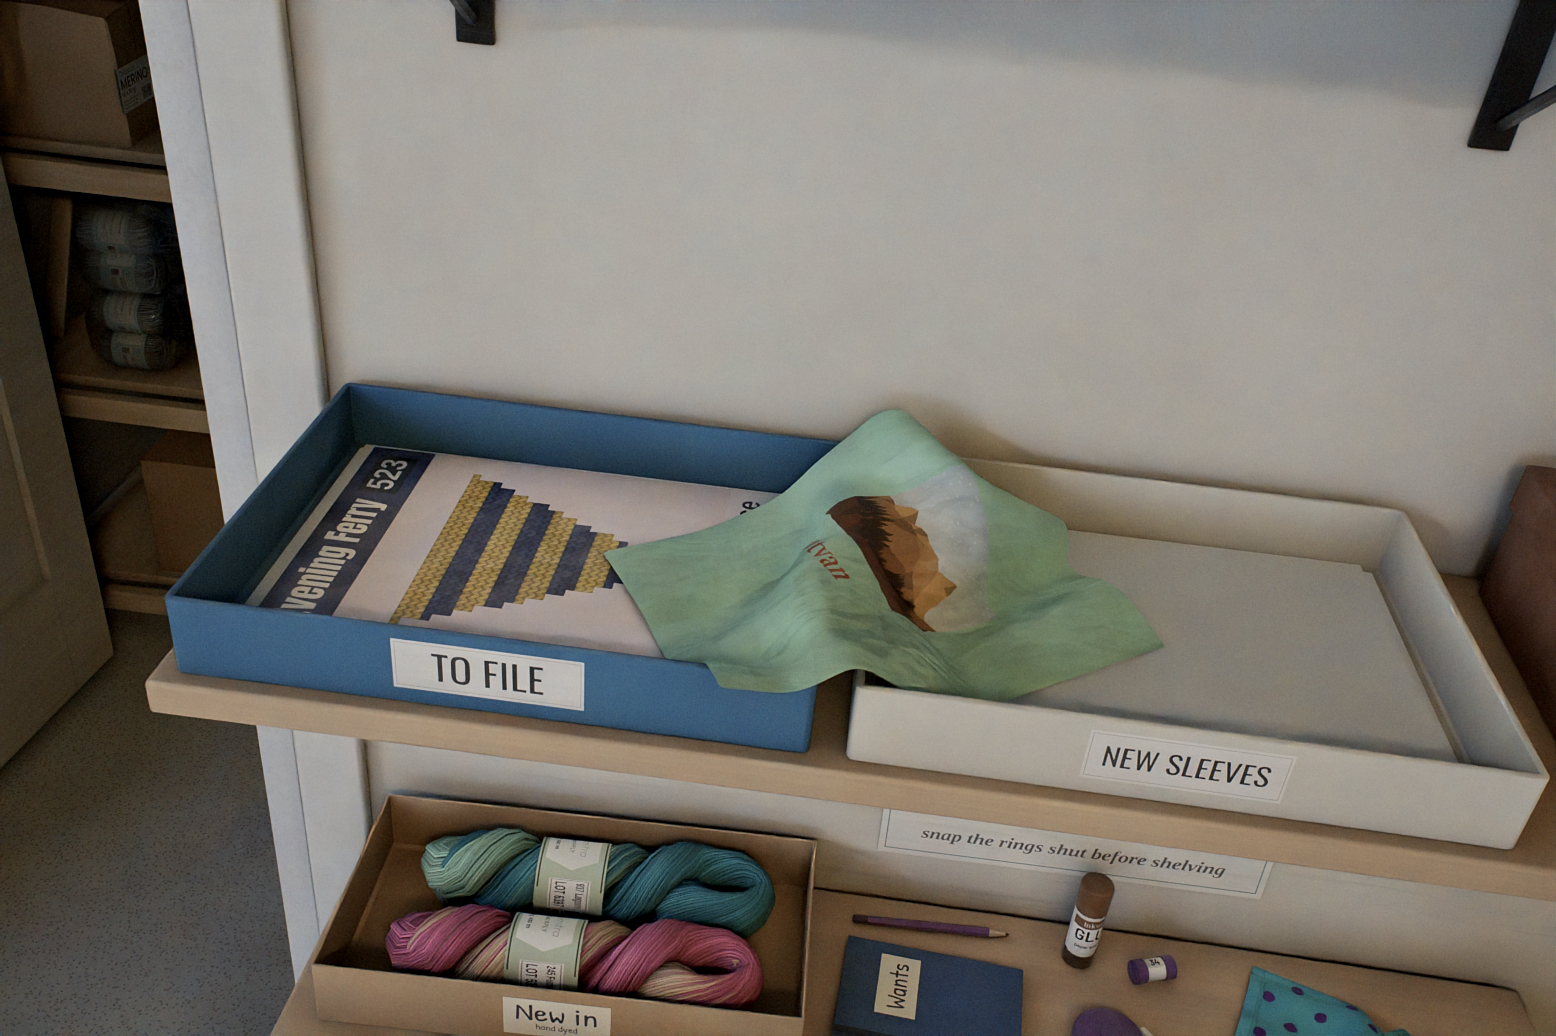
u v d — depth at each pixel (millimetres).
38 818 2138
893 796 714
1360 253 813
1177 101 779
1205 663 798
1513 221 794
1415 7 740
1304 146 784
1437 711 785
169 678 734
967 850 1101
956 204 825
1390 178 789
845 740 731
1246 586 869
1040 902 1126
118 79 2040
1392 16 744
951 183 818
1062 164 805
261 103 826
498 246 873
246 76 819
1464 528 901
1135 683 777
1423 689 796
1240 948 1127
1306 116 776
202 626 718
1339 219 804
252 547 803
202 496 2432
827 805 1096
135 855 2089
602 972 977
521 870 1045
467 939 986
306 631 712
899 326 871
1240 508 895
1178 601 849
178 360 2378
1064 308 852
